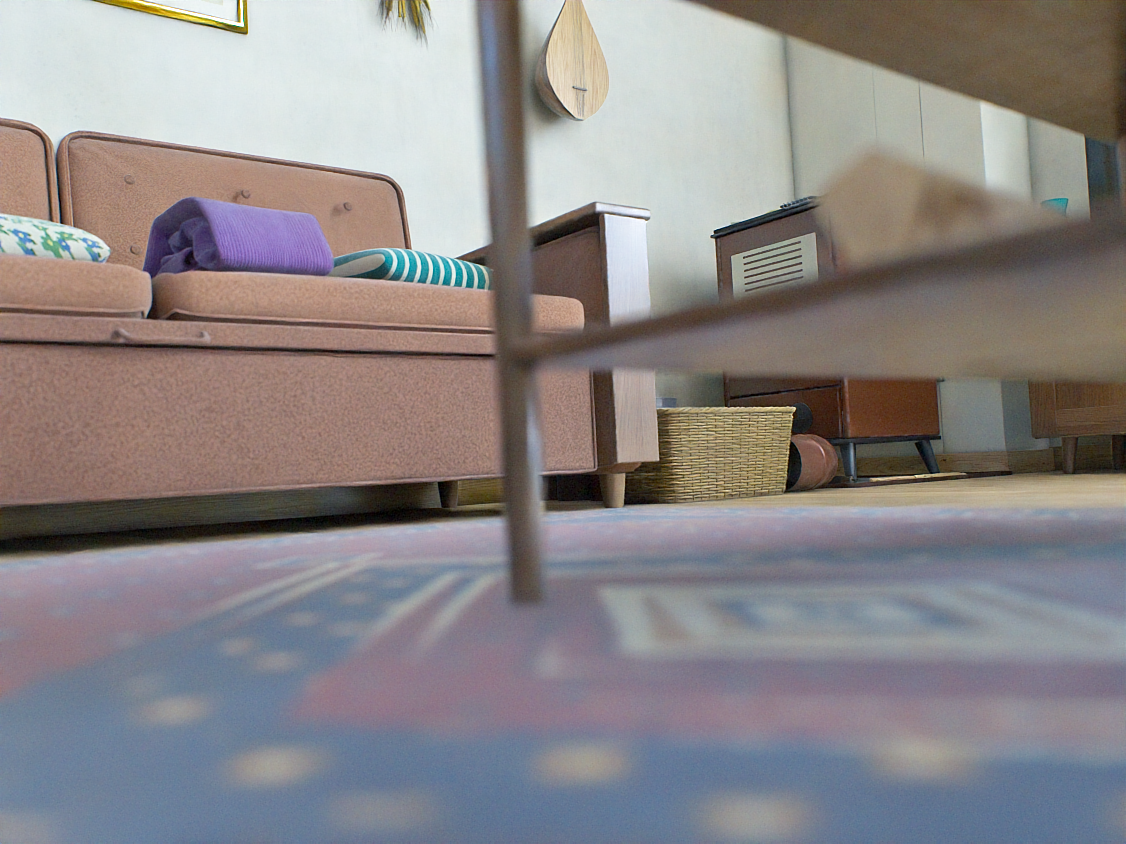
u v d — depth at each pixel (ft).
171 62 7.771
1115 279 1.219
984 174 10.021
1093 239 1.027
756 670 1.185
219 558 3.549
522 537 1.853
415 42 9.063
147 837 0.727
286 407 5.226
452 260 6.769
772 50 11.934
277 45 8.290
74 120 7.334
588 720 0.991
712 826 0.687
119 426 4.746
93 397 4.685
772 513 4.552
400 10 8.780
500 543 3.541
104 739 1.023
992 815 0.682
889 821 0.680
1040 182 10.433
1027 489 6.217
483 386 5.955
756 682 1.121
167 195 7.202
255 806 0.782
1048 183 10.365
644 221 6.657
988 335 1.752
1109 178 9.078
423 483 8.776
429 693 1.153
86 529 7.170
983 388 10.065
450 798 0.775
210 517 7.683
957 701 0.993
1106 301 1.406
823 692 1.058
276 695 1.189
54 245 5.276
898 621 1.477
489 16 1.885
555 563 2.672
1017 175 10.360
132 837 0.729
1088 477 7.779
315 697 1.166
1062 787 0.731
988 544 2.577
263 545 4.177
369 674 1.285
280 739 0.983
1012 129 10.361
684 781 0.786
